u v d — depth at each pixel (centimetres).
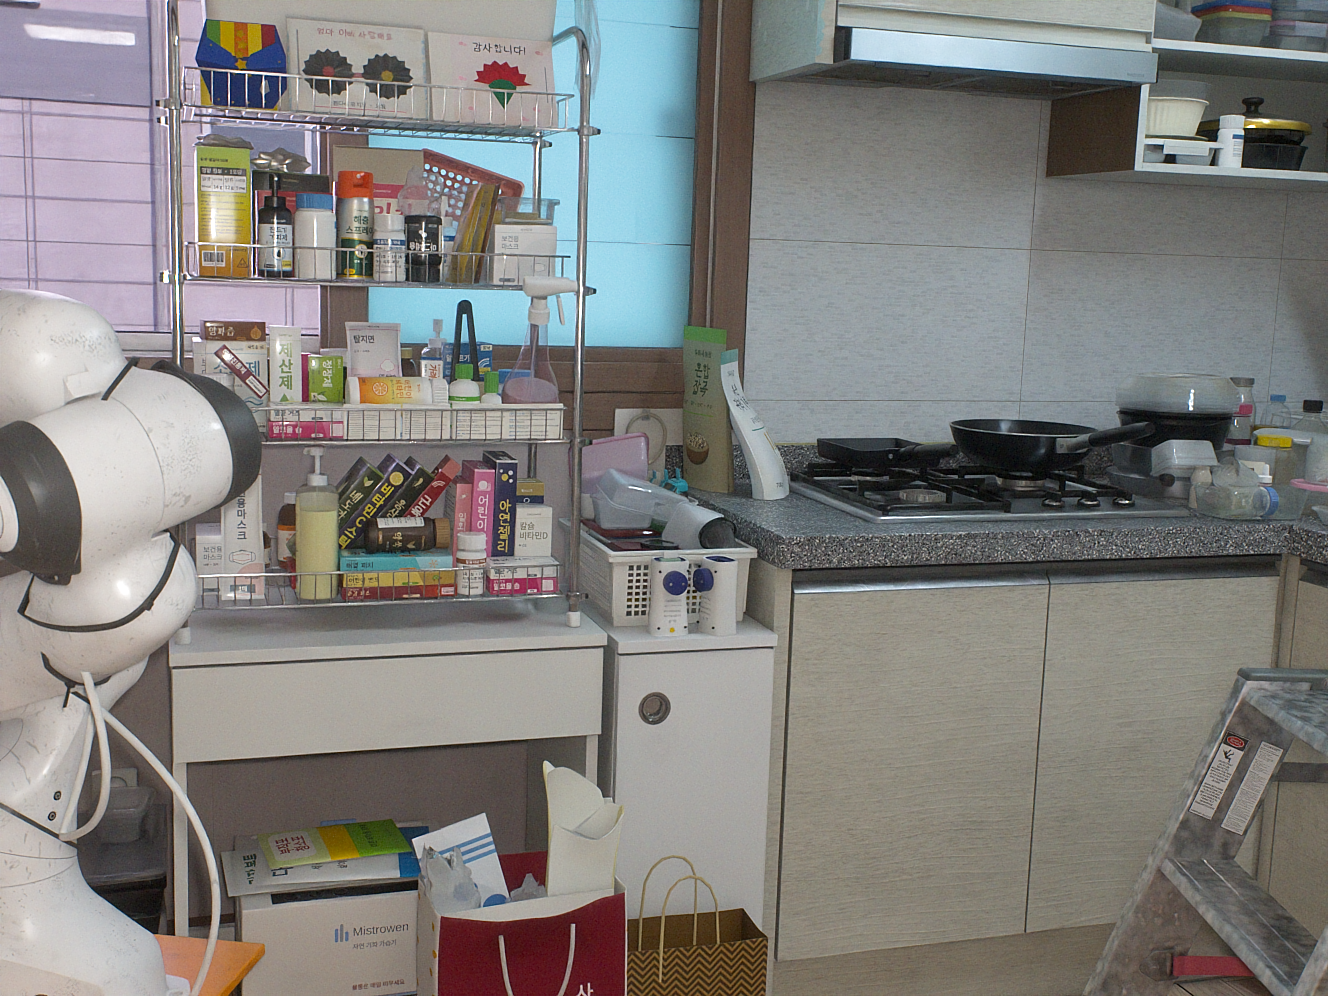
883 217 288.6
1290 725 176.3
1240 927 171.8
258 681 208.2
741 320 281.7
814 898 241.4
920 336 294.9
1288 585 259.2
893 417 295.9
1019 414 304.5
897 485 256.4
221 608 210.7
